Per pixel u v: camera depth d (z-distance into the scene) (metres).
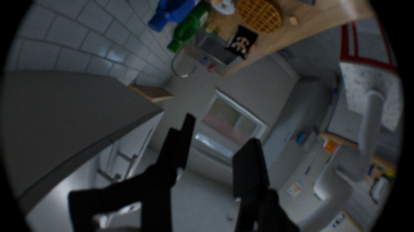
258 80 1.724
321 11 0.140
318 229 0.137
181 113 1.767
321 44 0.802
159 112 0.495
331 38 0.610
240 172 0.084
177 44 0.508
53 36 0.103
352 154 0.171
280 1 0.221
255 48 0.594
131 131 0.249
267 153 1.658
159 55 0.883
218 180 2.011
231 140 2.076
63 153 0.085
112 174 0.237
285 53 1.434
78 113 0.161
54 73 0.164
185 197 1.336
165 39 0.787
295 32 0.301
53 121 0.098
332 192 0.175
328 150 0.773
